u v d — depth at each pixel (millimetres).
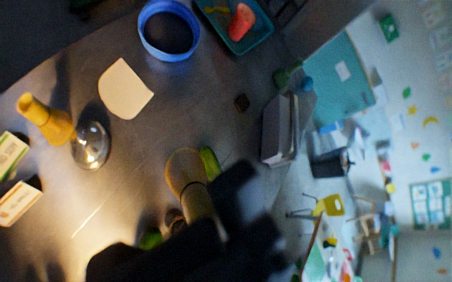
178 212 287
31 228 160
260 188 56
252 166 56
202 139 374
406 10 990
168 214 284
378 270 2060
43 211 178
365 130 1982
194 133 367
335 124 2086
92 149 218
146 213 278
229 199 51
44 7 798
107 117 275
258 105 495
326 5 482
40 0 778
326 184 2237
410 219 1855
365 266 2321
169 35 380
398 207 1983
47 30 805
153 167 305
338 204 2349
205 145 349
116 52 306
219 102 422
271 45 622
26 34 701
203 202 135
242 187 52
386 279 1840
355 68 1249
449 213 1249
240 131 436
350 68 1285
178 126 351
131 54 325
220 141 398
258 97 504
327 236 1214
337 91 1502
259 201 59
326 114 1738
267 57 584
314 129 1972
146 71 337
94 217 227
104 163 250
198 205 131
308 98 683
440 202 1339
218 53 460
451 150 1069
